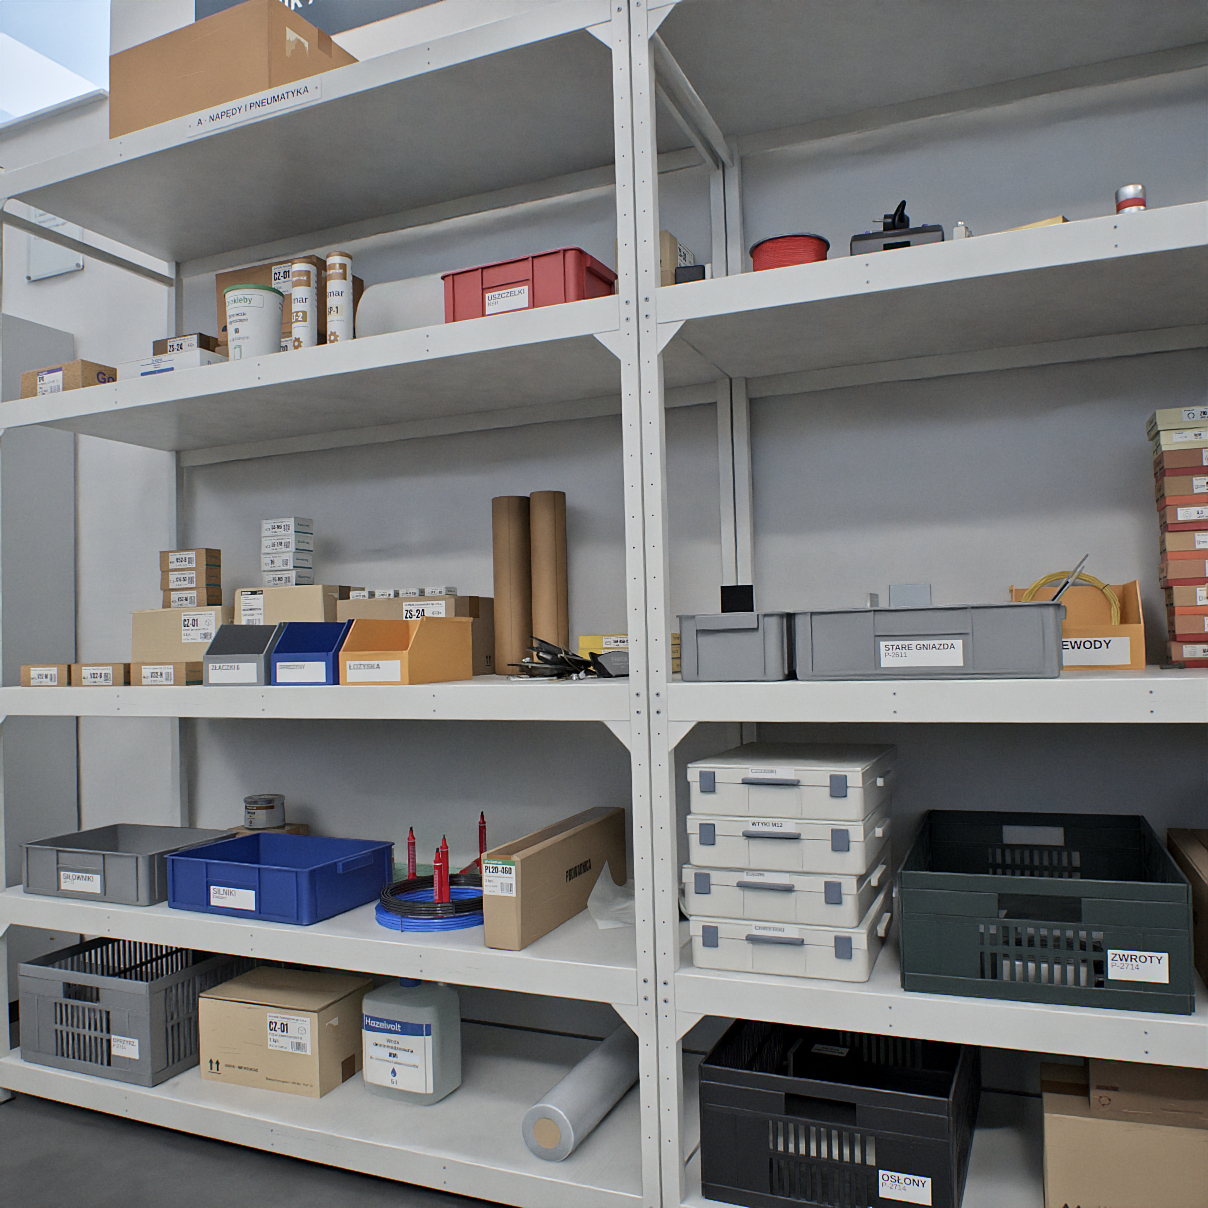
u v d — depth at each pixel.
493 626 2.393
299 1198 1.822
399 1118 1.922
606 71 1.918
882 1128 1.500
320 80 1.918
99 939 2.414
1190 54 1.848
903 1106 1.488
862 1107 1.512
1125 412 1.914
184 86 2.225
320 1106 1.978
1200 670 1.557
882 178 2.099
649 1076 1.625
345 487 2.609
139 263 2.911
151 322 2.887
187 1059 2.158
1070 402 1.952
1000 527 1.998
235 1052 2.086
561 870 1.916
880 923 1.680
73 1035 2.239
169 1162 1.957
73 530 2.958
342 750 2.597
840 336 1.880
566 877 1.935
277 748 2.678
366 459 2.586
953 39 1.831
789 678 1.650
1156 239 1.365
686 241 2.264
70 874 2.179
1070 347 1.923
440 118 2.075
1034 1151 1.725
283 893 1.955
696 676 1.645
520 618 2.267
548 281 1.770
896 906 1.970
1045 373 1.970
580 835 2.004
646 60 1.661
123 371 2.215
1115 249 1.385
